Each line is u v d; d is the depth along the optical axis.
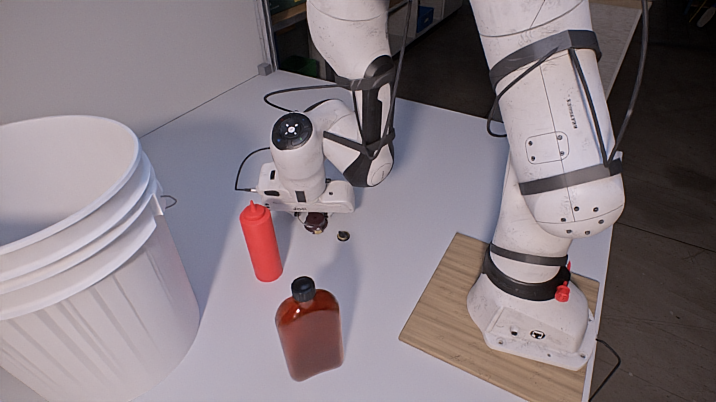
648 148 2.685
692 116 3.026
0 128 0.576
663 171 2.486
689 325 1.660
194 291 0.794
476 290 0.727
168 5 1.178
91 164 0.650
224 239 0.903
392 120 0.646
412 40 3.971
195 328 0.717
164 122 1.290
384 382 0.657
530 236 0.575
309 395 0.641
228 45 1.418
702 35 4.436
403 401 0.634
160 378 0.652
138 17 1.112
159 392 0.643
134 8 1.095
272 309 0.763
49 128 0.604
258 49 1.551
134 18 1.104
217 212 0.972
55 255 0.432
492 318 0.675
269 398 0.637
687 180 2.417
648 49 4.105
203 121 1.309
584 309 0.668
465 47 4.117
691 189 2.350
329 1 0.493
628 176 2.446
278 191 0.779
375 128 0.624
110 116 1.131
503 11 0.391
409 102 1.411
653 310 1.716
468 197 1.016
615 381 1.482
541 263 0.575
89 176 0.664
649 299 1.759
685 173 2.471
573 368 0.656
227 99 1.428
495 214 0.968
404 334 0.709
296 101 1.416
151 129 1.257
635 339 1.612
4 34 0.868
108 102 1.114
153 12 1.145
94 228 0.459
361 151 0.651
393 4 3.444
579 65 0.387
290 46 2.987
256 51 1.545
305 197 0.778
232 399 0.635
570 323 0.642
